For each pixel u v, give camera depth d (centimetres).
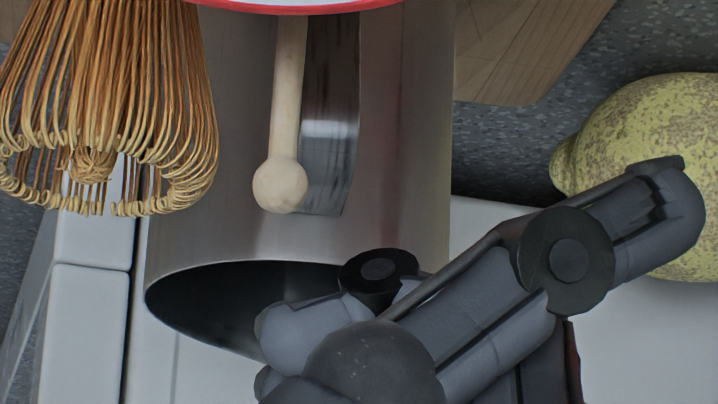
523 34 53.5
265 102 44.9
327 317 25.0
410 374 21.0
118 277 63.3
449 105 48.1
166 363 62.7
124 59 37.5
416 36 46.8
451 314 21.7
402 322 21.8
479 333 21.6
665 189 22.8
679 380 68.1
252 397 63.1
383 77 45.7
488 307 21.8
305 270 51.7
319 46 42.1
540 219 22.0
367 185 44.4
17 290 86.5
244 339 50.7
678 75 58.5
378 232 44.1
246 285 51.2
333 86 41.3
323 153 40.9
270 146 38.2
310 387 20.9
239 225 43.8
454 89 57.4
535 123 64.9
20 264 82.7
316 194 42.2
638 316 68.6
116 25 38.0
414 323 21.7
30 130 37.0
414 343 21.3
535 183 70.4
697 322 69.2
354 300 25.1
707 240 56.8
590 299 22.1
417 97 46.3
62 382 61.4
